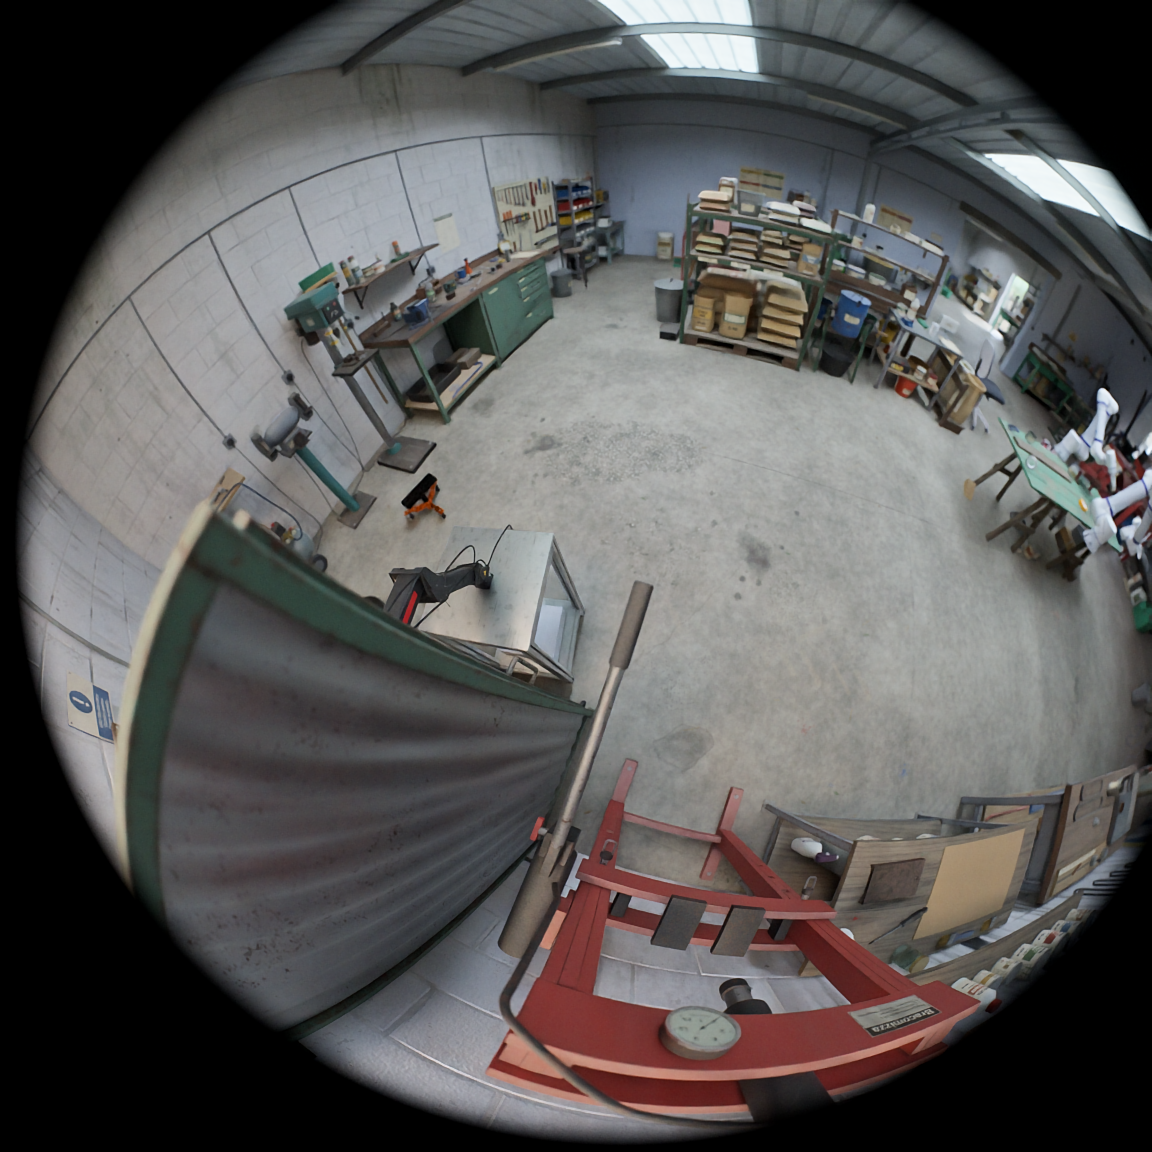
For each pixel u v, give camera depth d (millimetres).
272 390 1505
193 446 1023
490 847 622
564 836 402
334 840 187
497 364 3147
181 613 79
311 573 200
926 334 2285
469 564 886
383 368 2355
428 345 2819
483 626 1005
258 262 948
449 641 1132
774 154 2961
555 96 2159
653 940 409
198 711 89
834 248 1915
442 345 2994
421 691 334
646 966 475
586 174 3751
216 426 1150
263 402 1466
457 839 458
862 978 160
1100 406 918
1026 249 1764
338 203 1220
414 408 2730
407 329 2082
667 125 3008
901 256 3446
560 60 1270
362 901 199
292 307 1248
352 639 211
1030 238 1548
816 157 2728
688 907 452
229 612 120
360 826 223
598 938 315
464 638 985
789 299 2603
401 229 1872
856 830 1009
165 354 612
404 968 220
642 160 3680
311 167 817
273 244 973
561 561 1326
